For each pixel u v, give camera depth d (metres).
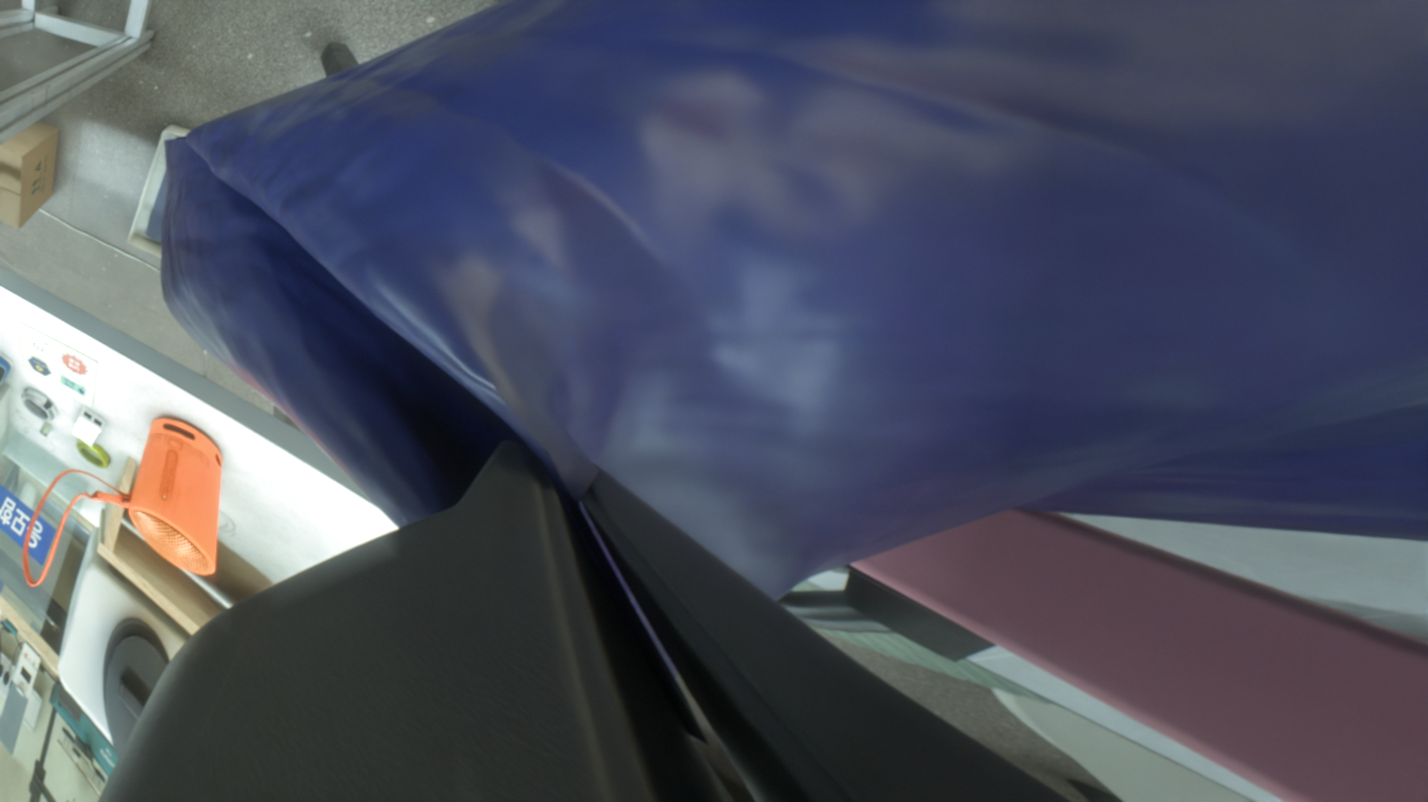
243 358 0.111
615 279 0.060
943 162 0.058
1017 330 0.057
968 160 0.057
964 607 0.129
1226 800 0.543
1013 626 0.125
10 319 0.445
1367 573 0.130
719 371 0.060
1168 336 0.056
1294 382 0.057
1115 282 0.056
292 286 0.105
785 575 0.061
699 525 0.061
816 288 0.058
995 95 0.058
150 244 1.179
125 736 0.338
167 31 0.844
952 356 0.057
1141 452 0.062
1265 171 0.055
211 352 0.152
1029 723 0.630
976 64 0.060
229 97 0.853
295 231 0.087
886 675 0.909
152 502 0.318
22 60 1.078
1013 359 0.057
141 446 0.448
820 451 0.060
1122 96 0.057
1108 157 0.056
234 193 0.152
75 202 1.280
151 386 0.370
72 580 2.610
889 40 0.062
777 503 0.061
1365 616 0.134
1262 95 0.055
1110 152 0.056
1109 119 0.056
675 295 0.059
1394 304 0.055
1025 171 0.056
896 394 0.058
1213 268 0.055
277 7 0.727
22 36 1.036
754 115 0.062
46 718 2.238
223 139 0.145
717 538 0.061
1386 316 0.055
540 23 0.085
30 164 1.051
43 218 1.411
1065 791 0.894
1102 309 0.056
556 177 0.066
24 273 1.683
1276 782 0.110
